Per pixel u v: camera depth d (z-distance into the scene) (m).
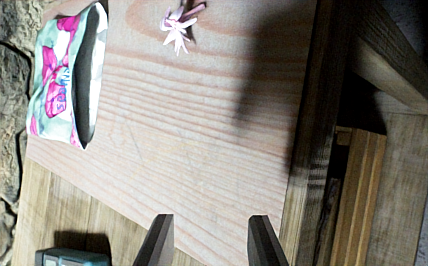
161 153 0.262
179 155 0.246
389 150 0.681
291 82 0.182
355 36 0.243
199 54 0.238
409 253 0.642
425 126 0.639
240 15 0.213
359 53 0.283
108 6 0.347
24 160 0.542
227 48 0.219
